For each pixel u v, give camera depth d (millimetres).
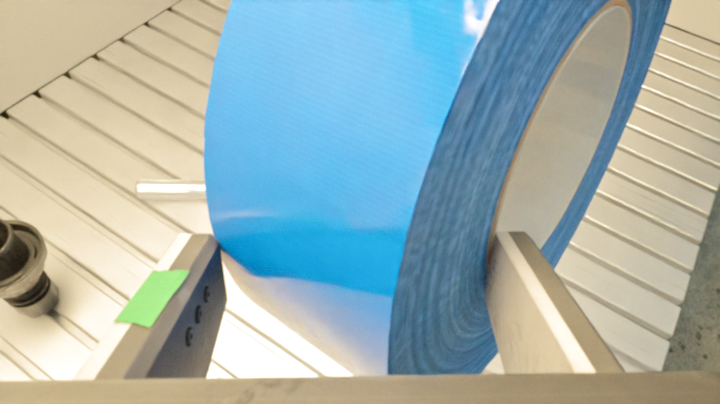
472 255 118
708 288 1511
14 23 640
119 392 60
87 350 510
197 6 839
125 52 764
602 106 173
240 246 118
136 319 90
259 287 124
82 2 703
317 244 99
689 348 1399
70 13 696
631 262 614
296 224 101
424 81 81
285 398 60
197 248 116
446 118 80
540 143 188
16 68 669
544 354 92
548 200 182
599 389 61
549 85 112
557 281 104
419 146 82
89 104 699
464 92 81
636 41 162
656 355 548
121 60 753
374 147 86
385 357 102
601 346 85
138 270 563
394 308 94
